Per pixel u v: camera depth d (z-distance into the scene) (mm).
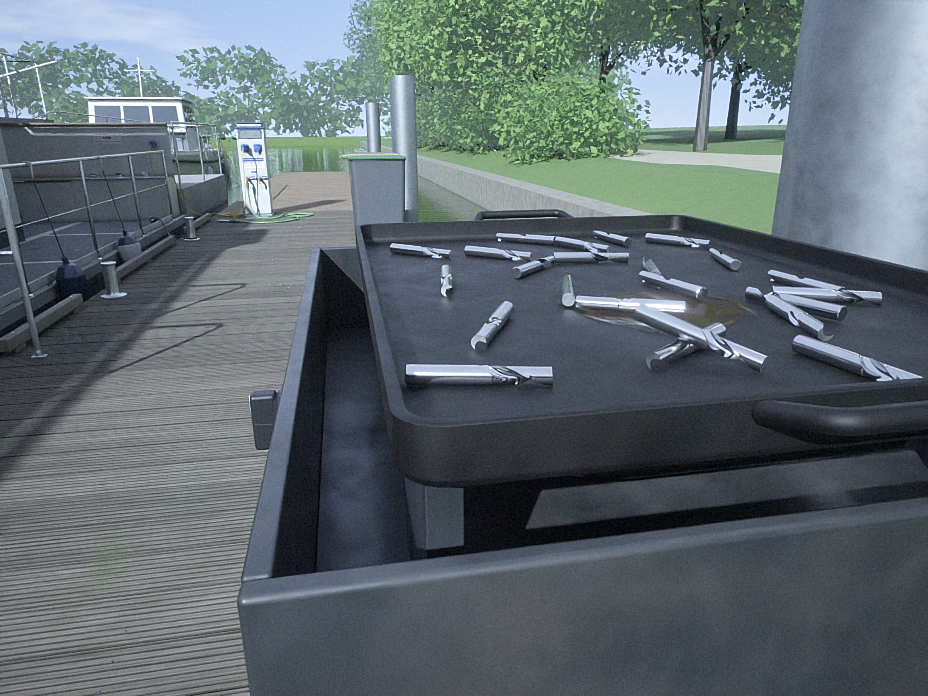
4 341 2756
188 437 2032
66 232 6355
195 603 1312
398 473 451
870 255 792
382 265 602
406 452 232
